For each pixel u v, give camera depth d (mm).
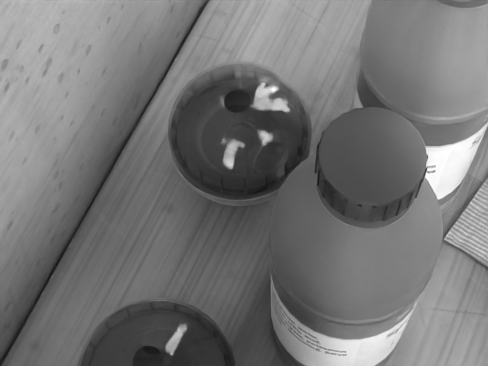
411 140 313
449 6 361
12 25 383
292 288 372
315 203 336
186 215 543
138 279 527
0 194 434
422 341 509
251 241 535
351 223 325
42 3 400
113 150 555
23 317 521
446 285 521
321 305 365
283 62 583
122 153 560
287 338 446
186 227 540
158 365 474
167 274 528
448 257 528
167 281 526
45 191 483
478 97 398
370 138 314
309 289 357
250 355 508
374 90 417
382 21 392
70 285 527
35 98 430
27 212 471
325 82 577
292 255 355
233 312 518
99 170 546
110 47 490
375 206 306
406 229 335
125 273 529
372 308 358
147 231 539
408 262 345
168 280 527
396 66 392
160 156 559
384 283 347
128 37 508
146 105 580
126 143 564
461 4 361
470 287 521
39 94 432
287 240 355
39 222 491
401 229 333
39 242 502
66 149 488
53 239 519
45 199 487
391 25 387
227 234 537
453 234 530
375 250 335
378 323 381
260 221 540
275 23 595
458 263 527
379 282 346
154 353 502
